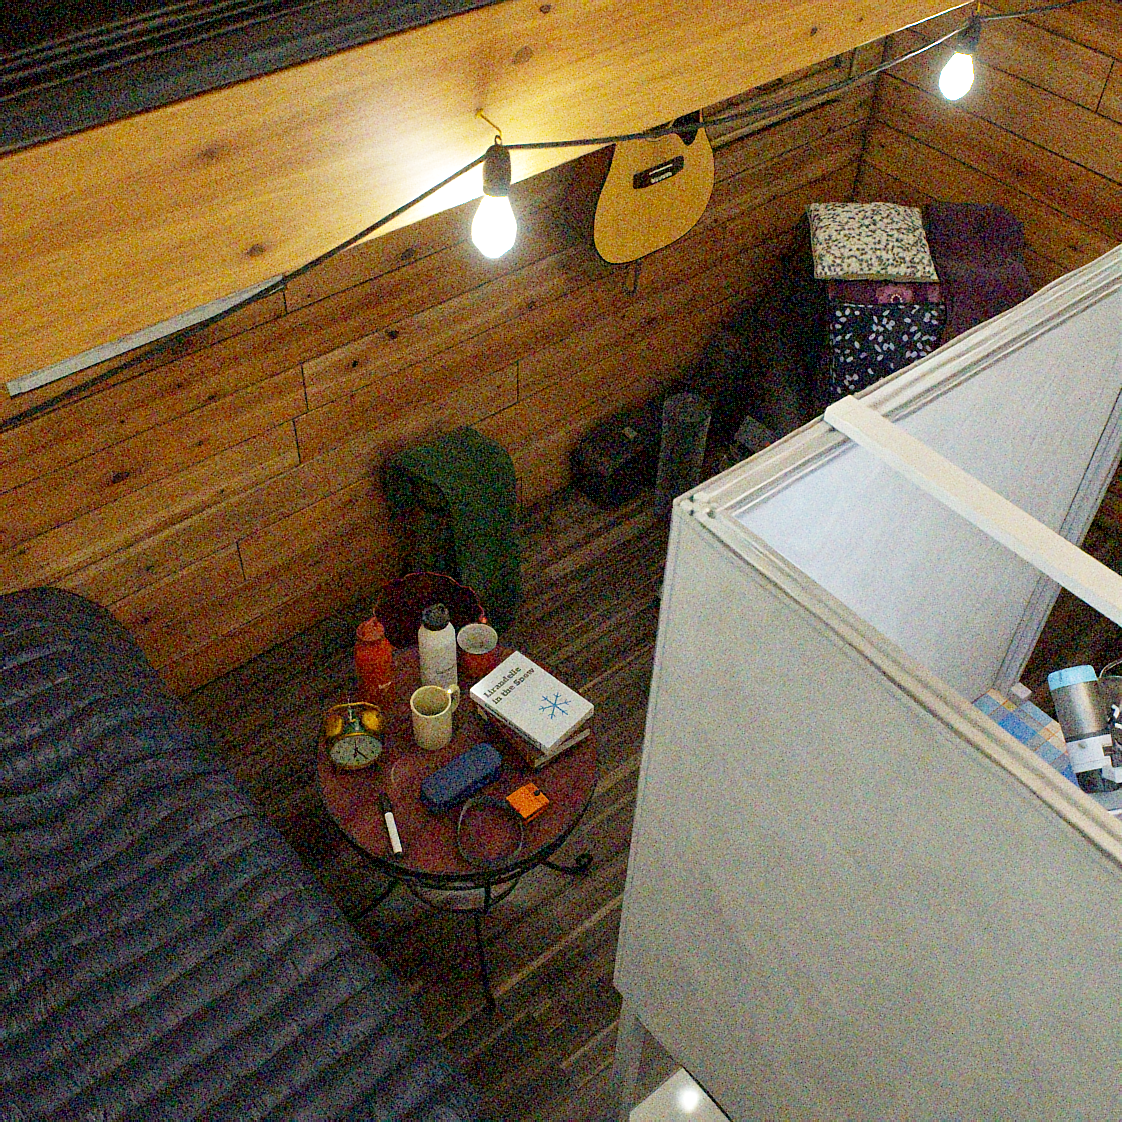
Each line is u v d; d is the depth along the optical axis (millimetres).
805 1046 1446
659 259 3482
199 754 2326
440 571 3202
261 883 2131
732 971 1527
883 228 3153
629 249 3030
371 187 1073
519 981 2740
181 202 963
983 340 1371
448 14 1029
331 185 1045
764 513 1309
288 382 2860
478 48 1062
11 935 2074
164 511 2840
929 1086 1273
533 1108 2554
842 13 1348
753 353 3571
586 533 3695
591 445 3682
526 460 3615
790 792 1238
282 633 3352
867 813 1143
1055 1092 1108
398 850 2296
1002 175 3485
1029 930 1034
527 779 2427
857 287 3155
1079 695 1724
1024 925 1037
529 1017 2685
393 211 1103
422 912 2846
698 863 1460
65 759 2207
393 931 2812
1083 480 1913
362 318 2894
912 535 1614
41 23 870
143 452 2706
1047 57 3230
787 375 3200
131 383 2583
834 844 1211
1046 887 994
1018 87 3330
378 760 2399
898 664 1056
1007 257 3206
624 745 3178
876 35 1409
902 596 1714
